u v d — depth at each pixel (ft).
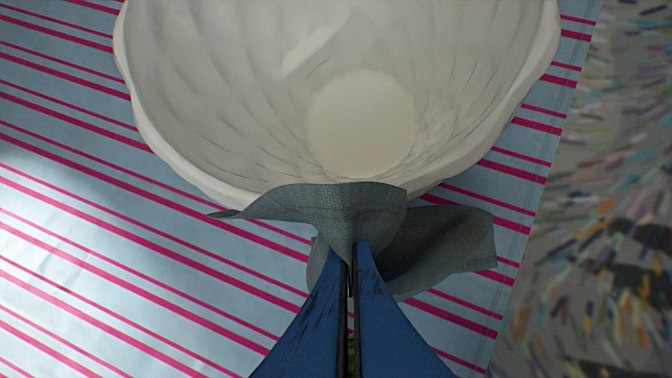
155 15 0.626
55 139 1.430
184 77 0.671
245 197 0.482
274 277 1.184
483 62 0.621
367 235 0.400
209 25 0.738
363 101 1.092
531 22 0.477
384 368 0.234
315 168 0.976
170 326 1.221
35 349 1.297
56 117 1.447
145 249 1.283
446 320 1.071
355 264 0.339
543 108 1.118
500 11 0.574
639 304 0.993
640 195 1.035
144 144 1.354
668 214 1.015
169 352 1.207
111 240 1.313
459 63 0.740
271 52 0.900
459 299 1.074
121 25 0.567
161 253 1.270
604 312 1.005
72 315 1.293
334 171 1.065
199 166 0.519
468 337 1.053
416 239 1.056
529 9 0.490
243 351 1.163
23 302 1.337
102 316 1.271
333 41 0.973
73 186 1.380
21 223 1.395
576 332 1.009
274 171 0.695
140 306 1.252
